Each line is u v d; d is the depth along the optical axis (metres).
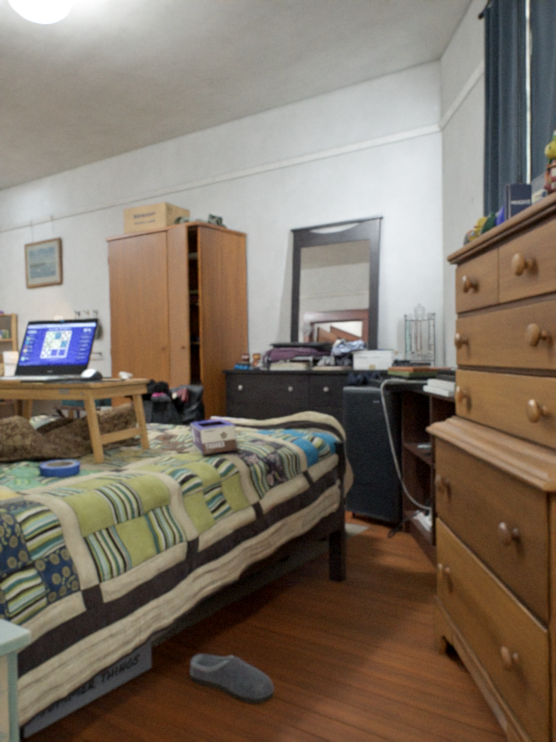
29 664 1.311
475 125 3.347
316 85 4.390
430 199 4.086
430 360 4.021
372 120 4.308
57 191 6.368
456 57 3.675
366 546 2.987
